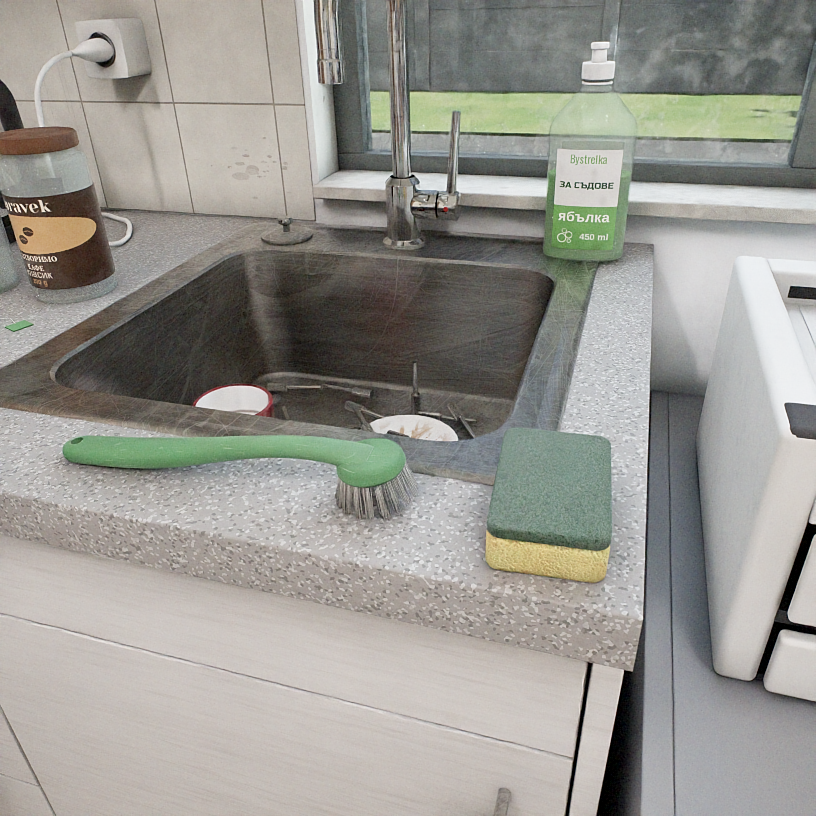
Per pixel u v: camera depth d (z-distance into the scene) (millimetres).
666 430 866
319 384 928
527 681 458
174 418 526
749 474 510
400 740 533
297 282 891
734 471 567
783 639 500
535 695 463
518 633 382
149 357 732
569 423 511
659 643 586
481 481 452
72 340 653
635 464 465
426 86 9512
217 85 921
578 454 416
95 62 902
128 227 956
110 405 546
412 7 9141
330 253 861
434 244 873
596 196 761
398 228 849
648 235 859
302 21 853
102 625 575
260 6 856
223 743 612
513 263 805
